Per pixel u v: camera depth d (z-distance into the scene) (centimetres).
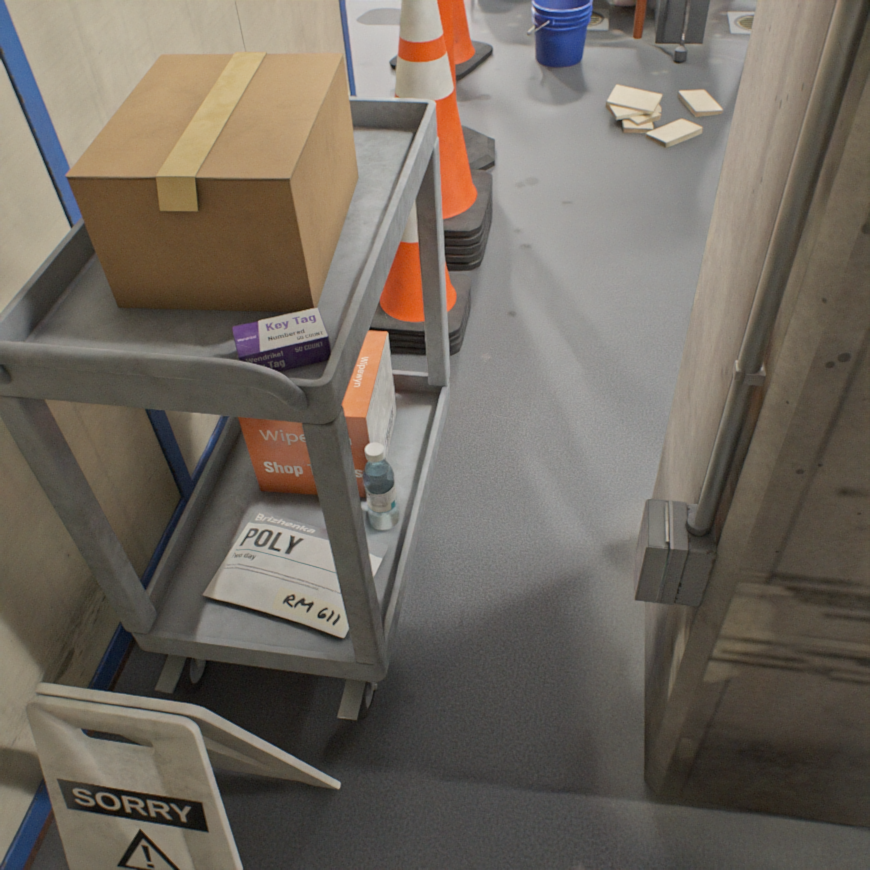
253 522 169.9
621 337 233.2
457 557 184.8
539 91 341.0
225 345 110.9
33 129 128.2
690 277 250.6
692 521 102.4
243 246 108.1
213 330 113.2
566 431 209.5
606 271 254.7
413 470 179.3
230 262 110.1
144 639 149.8
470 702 161.4
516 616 173.9
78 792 106.8
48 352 90.0
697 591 106.5
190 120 112.1
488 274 256.6
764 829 143.1
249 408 101.1
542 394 219.1
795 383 78.9
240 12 197.9
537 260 260.4
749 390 85.5
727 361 105.7
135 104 116.2
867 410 79.0
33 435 112.3
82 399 105.3
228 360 87.9
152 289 114.7
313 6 246.7
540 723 157.8
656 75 345.9
